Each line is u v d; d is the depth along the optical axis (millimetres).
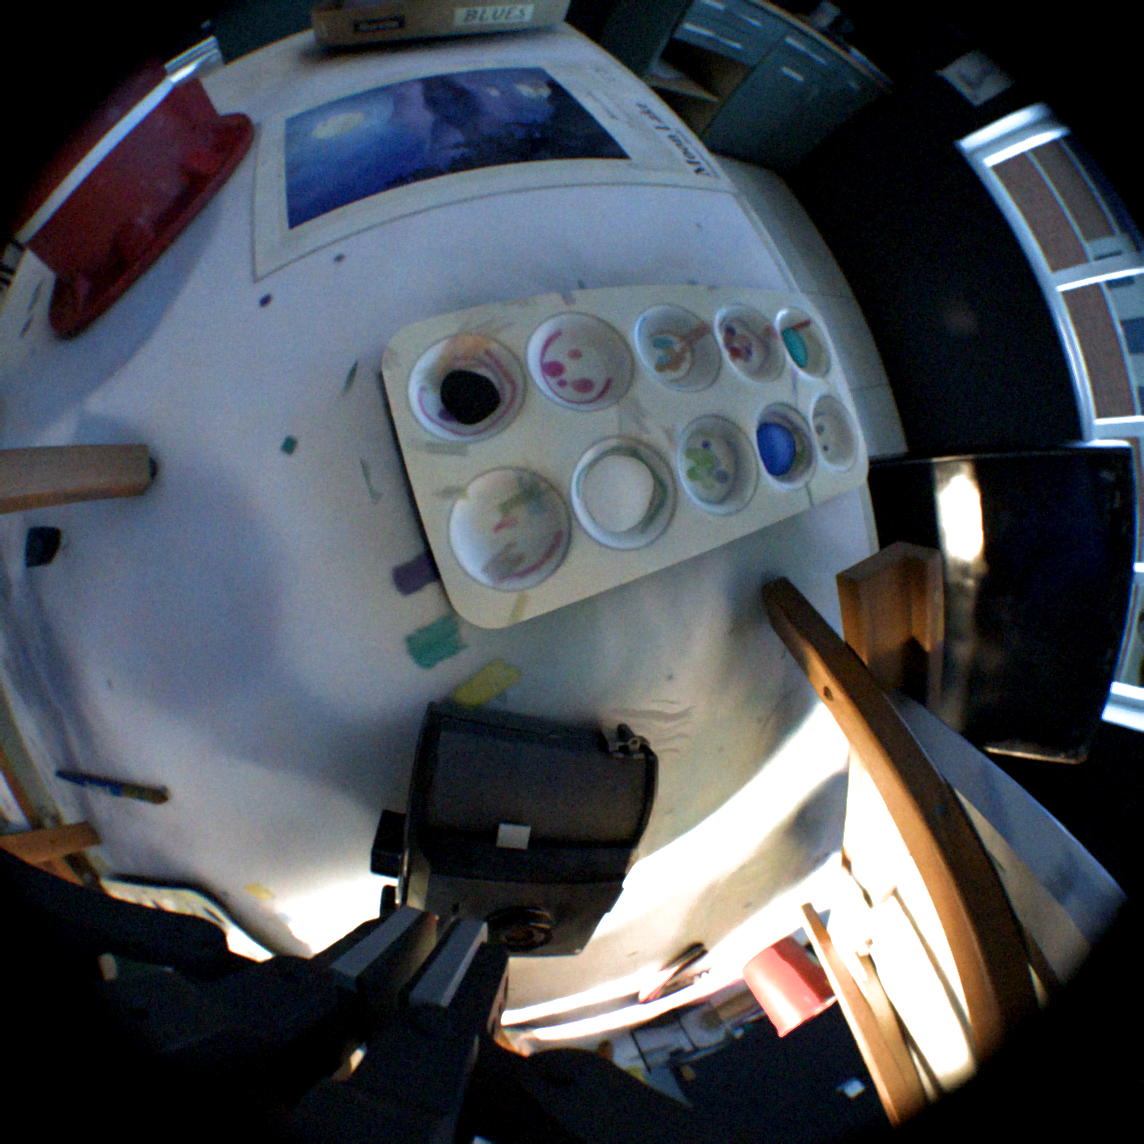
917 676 103
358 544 126
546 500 133
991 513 230
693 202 149
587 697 150
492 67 107
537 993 160
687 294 135
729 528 145
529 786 106
